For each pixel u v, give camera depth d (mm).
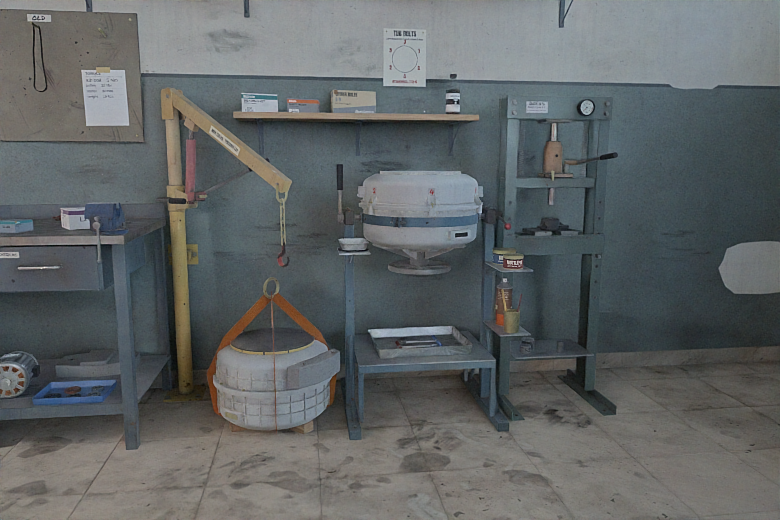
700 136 3275
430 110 3061
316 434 2567
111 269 2422
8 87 2775
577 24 3093
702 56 3206
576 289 3316
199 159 2950
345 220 2625
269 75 2933
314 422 2686
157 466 2295
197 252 3007
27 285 2270
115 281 2317
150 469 2272
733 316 3470
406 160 3084
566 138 3178
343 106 2810
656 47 3166
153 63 2856
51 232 2347
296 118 2748
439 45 3018
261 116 2726
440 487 2152
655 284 3374
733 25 3203
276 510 2008
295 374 2400
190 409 2824
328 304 3145
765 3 3208
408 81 3019
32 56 2768
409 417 2741
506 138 2720
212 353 3104
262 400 2433
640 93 3193
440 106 3065
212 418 2726
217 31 2871
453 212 2491
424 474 2242
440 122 3047
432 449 2436
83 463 2316
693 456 2383
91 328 3005
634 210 3290
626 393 3031
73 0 2770
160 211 2932
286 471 2260
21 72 2773
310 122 2992
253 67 2918
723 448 2457
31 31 2752
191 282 3035
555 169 2780
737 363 3488
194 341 3083
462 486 2159
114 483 2173
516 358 2802
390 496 2093
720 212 3359
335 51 2956
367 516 1975
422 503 2051
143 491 2121
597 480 2201
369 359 2615
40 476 2221
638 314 3389
